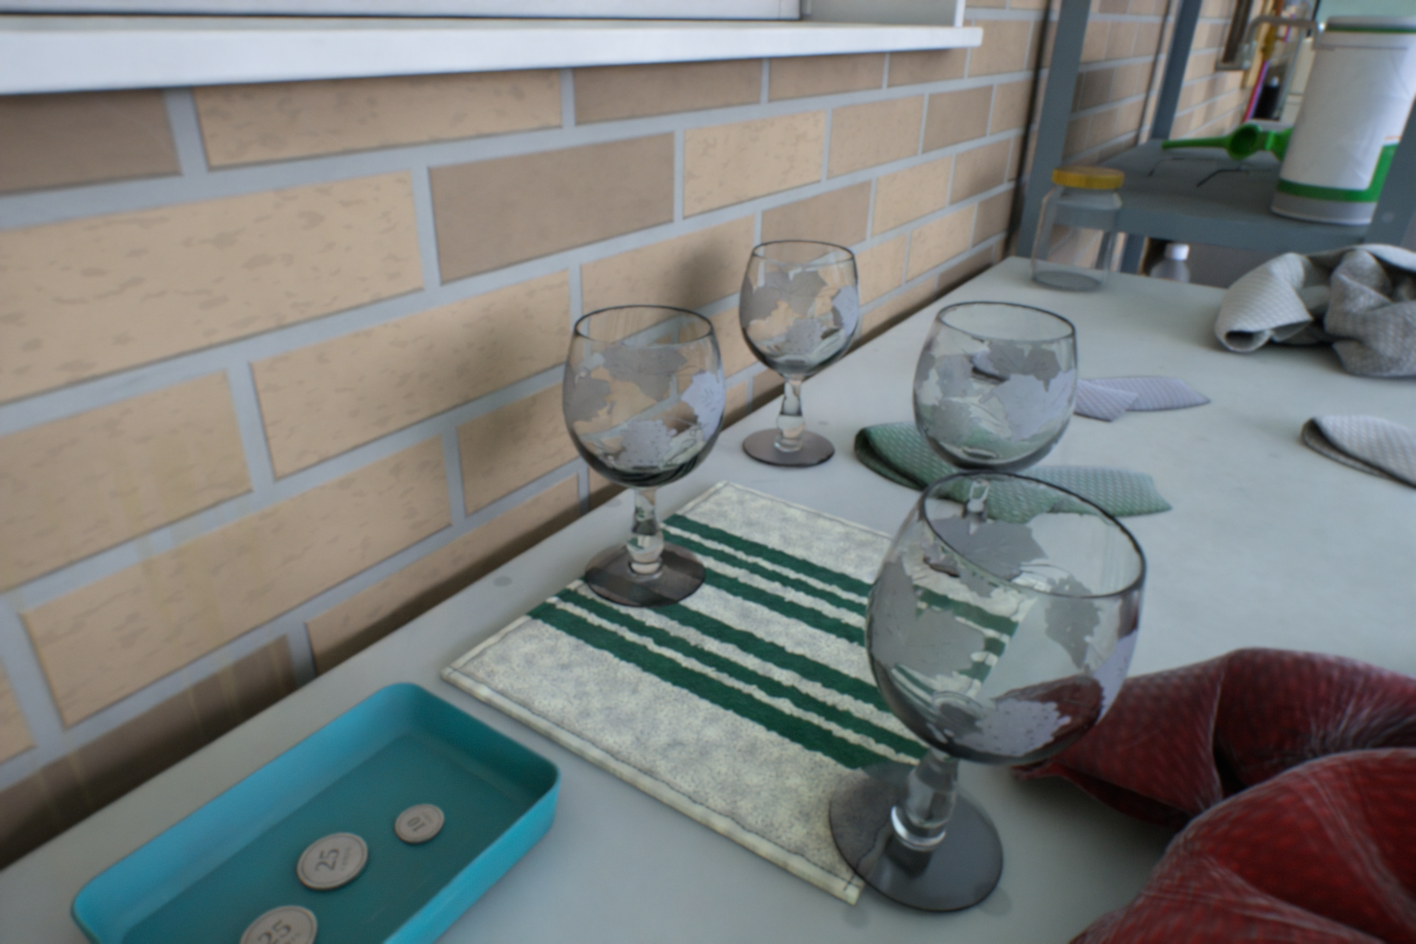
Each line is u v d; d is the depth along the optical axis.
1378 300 0.852
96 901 0.304
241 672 0.425
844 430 0.703
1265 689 0.336
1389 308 0.834
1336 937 0.252
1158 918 0.281
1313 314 0.904
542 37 0.432
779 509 0.580
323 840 0.342
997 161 1.146
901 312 1.011
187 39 0.304
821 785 0.374
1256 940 0.259
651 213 0.588
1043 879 0.341
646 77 0.548
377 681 0.432
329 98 0.384
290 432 0.412
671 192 0.600
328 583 0.453
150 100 0.327
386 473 0.464
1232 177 1.413
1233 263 2.223
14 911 0.320
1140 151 1.668
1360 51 1.022
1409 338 0.814
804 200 0.754
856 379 0.802
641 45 0.492
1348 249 0.917
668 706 0.414
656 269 0.609
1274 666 0.339
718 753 0.388
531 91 0.475
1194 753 0.331
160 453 0.365
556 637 0.457
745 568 0.518
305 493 0.427
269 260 0.381
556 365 0.551
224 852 0.339
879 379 0.803
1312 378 0.829
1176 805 0.325
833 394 0.769
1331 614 0.498
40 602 0.343
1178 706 0.341
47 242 0.313
